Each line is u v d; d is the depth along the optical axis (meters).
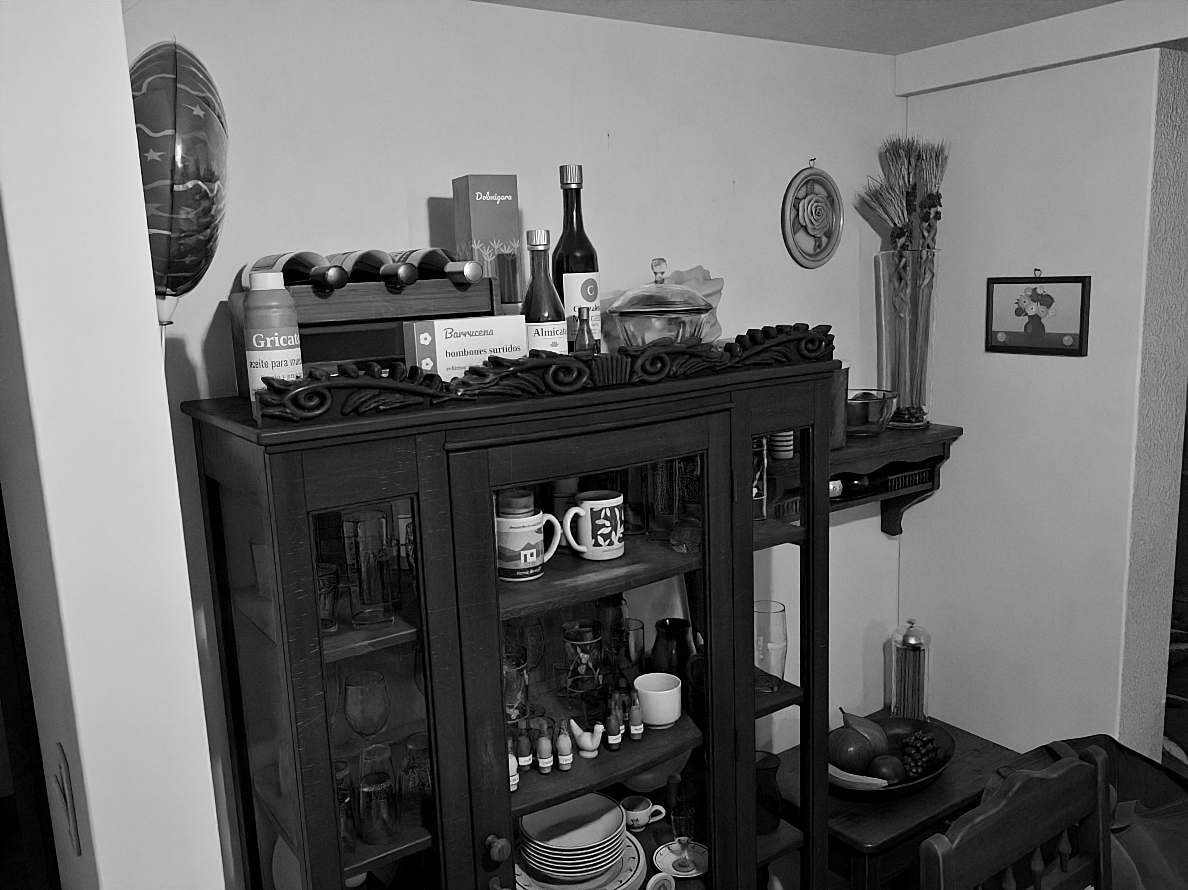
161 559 0.991
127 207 0.934
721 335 2.037
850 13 1.821
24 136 0.880
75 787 1.076
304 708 1.201
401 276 1.277
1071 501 2.063
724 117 1.969
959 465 2.277
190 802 1.038
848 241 2.216
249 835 1.530
